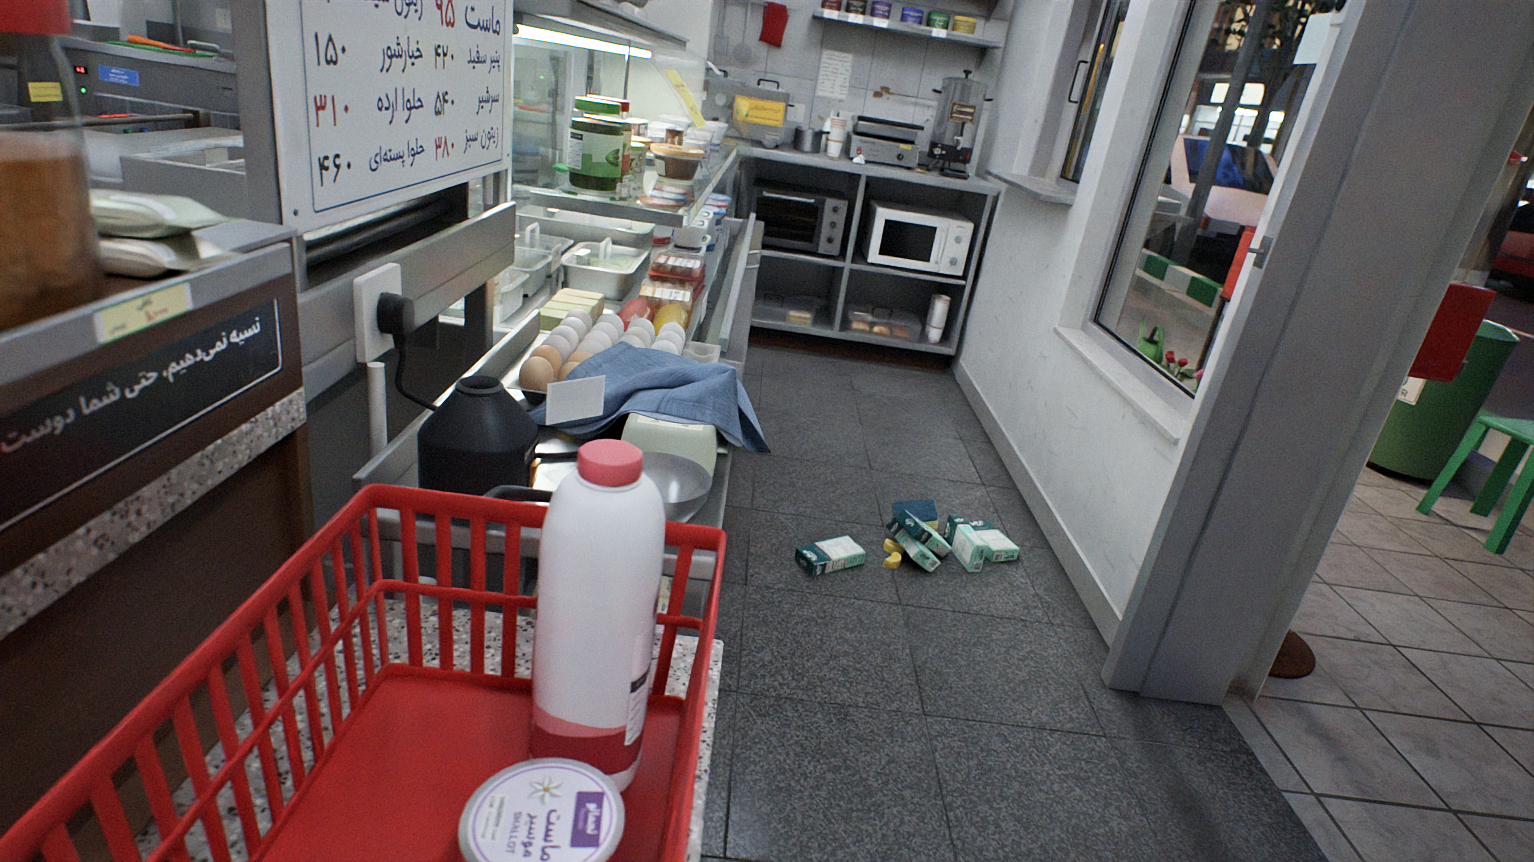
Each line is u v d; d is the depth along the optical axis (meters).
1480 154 1.559
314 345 0.728
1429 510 3.361
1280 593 1.937
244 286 0.444
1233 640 1.885
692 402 0.906
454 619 0.750
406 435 0.848
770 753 1.603
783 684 1.791
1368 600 2.563
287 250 0.480
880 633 2.014
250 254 0.450
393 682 0.662
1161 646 1.891
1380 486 3.535
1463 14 1.391
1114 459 2.246
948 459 3.072
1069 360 2.654
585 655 0.536
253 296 0.454
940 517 2.630
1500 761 1.931
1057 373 2.741
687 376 0.948
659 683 0.676
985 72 4.058
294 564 0.521
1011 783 1.628
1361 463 1.750
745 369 3.652
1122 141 2.577
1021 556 2.477
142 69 3.455
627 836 0.565
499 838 0.478
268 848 0.515
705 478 0.852
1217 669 1.916
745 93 3.655
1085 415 2.473
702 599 0.818
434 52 0.902
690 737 0.499
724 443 0.969
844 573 2.239
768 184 3.835
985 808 1.559
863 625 2.034
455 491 0.789
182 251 0.443
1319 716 1.983
